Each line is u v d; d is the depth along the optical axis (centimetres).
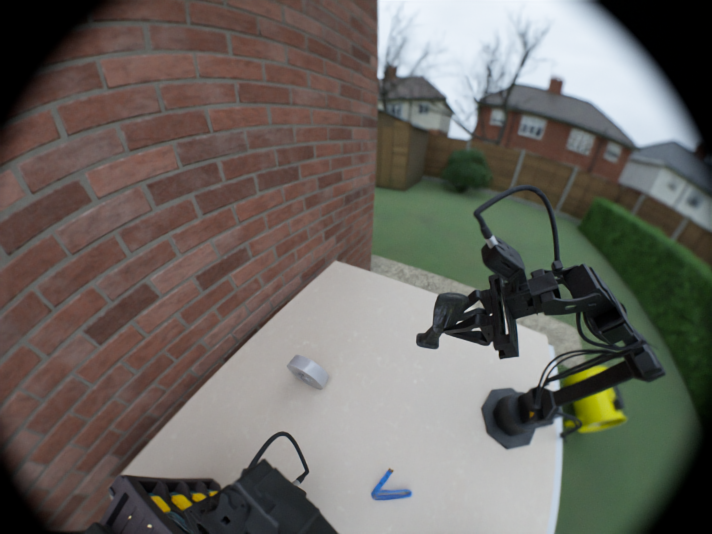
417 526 30.2
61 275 20.7
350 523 31.9
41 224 14.8
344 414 53.6
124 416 37.9
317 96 59.9
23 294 13.9
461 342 70.3
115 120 19.4
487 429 45.5
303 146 67.6
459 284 216.2
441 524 29.7
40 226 14.8
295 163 68.6
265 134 52.2
